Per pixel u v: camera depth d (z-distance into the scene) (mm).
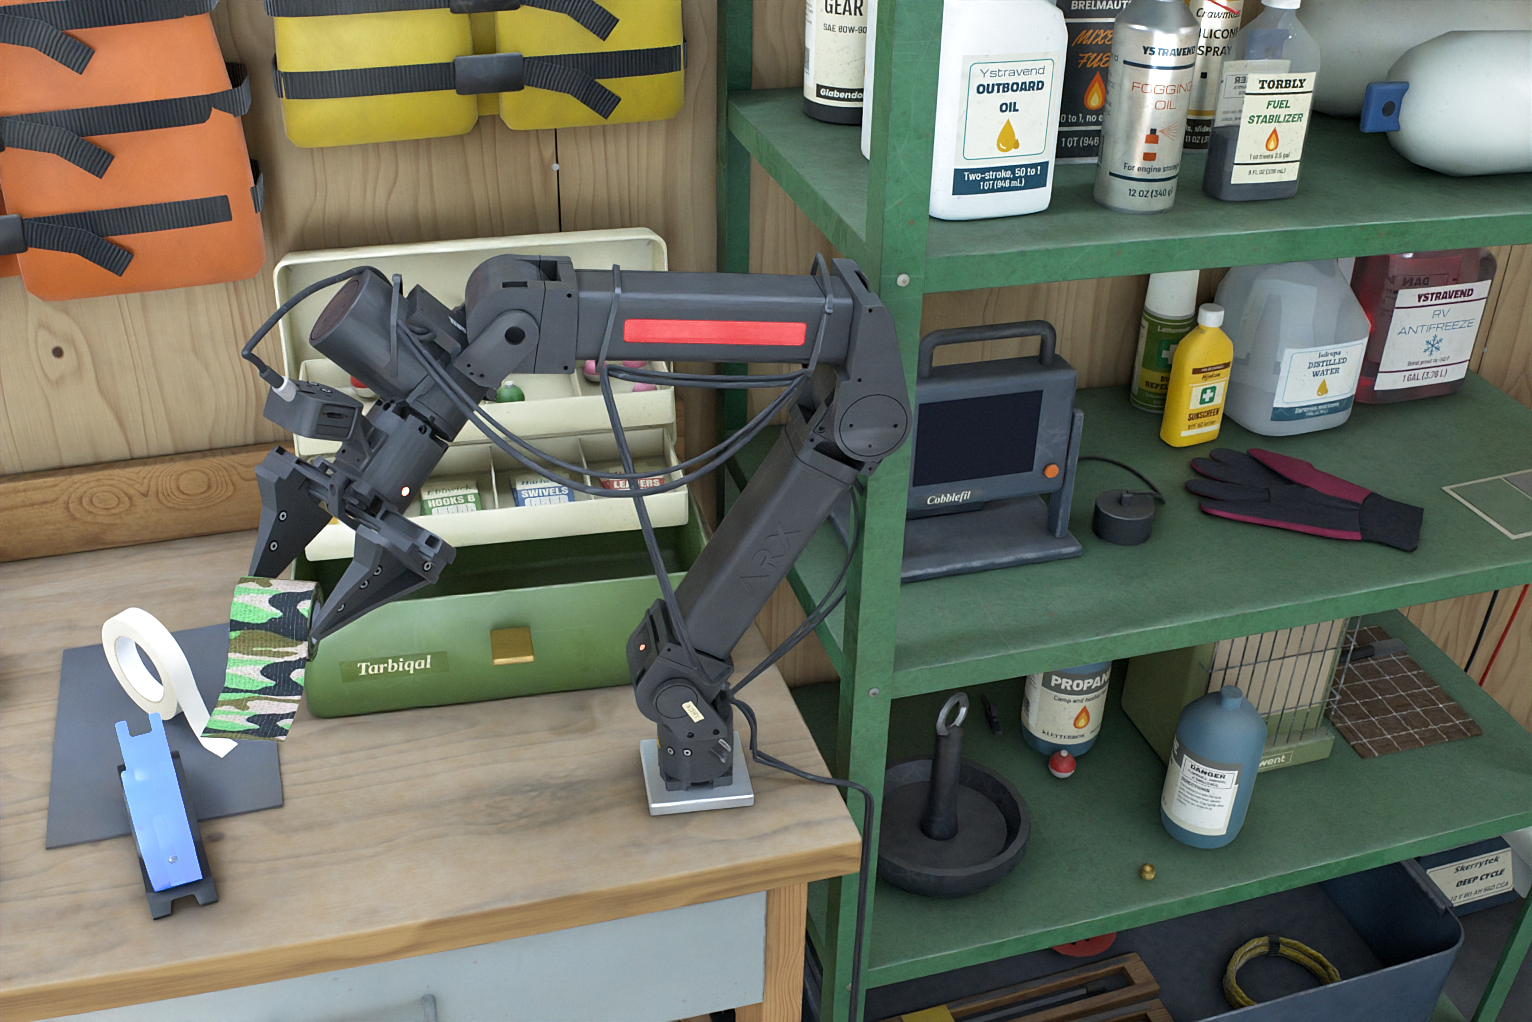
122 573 1455
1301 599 1385
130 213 1235
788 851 1149
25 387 1403
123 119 1192
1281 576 1418
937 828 1599
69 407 1427
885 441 1031
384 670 1255
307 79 1247
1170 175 1154
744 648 1372
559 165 1443
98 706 1271
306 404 883
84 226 1229
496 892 1105
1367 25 1345
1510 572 1449
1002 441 1351
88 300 1378
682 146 1468
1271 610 1374
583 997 1201
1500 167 1253
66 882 1096
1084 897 1572
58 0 1132
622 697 1307
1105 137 1155
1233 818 1612
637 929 1176
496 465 1376
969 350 1690
